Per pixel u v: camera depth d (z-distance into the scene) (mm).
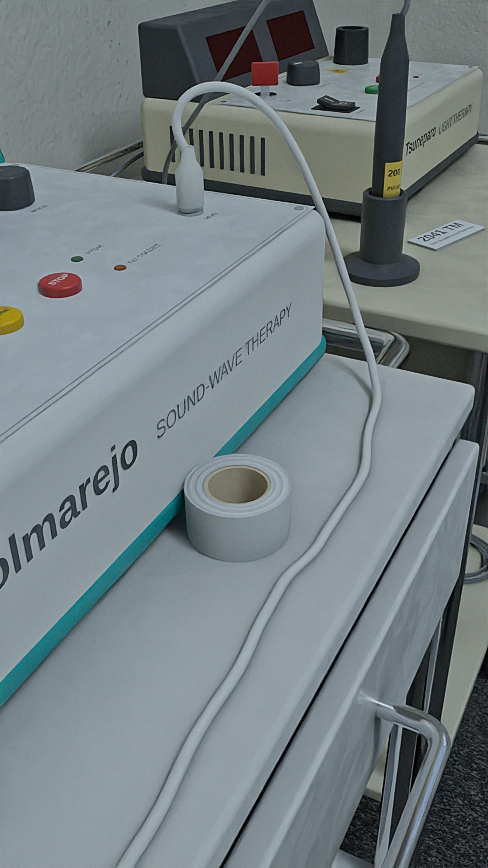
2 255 418
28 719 308
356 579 367
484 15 1450
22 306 368
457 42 1490
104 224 454
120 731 303
